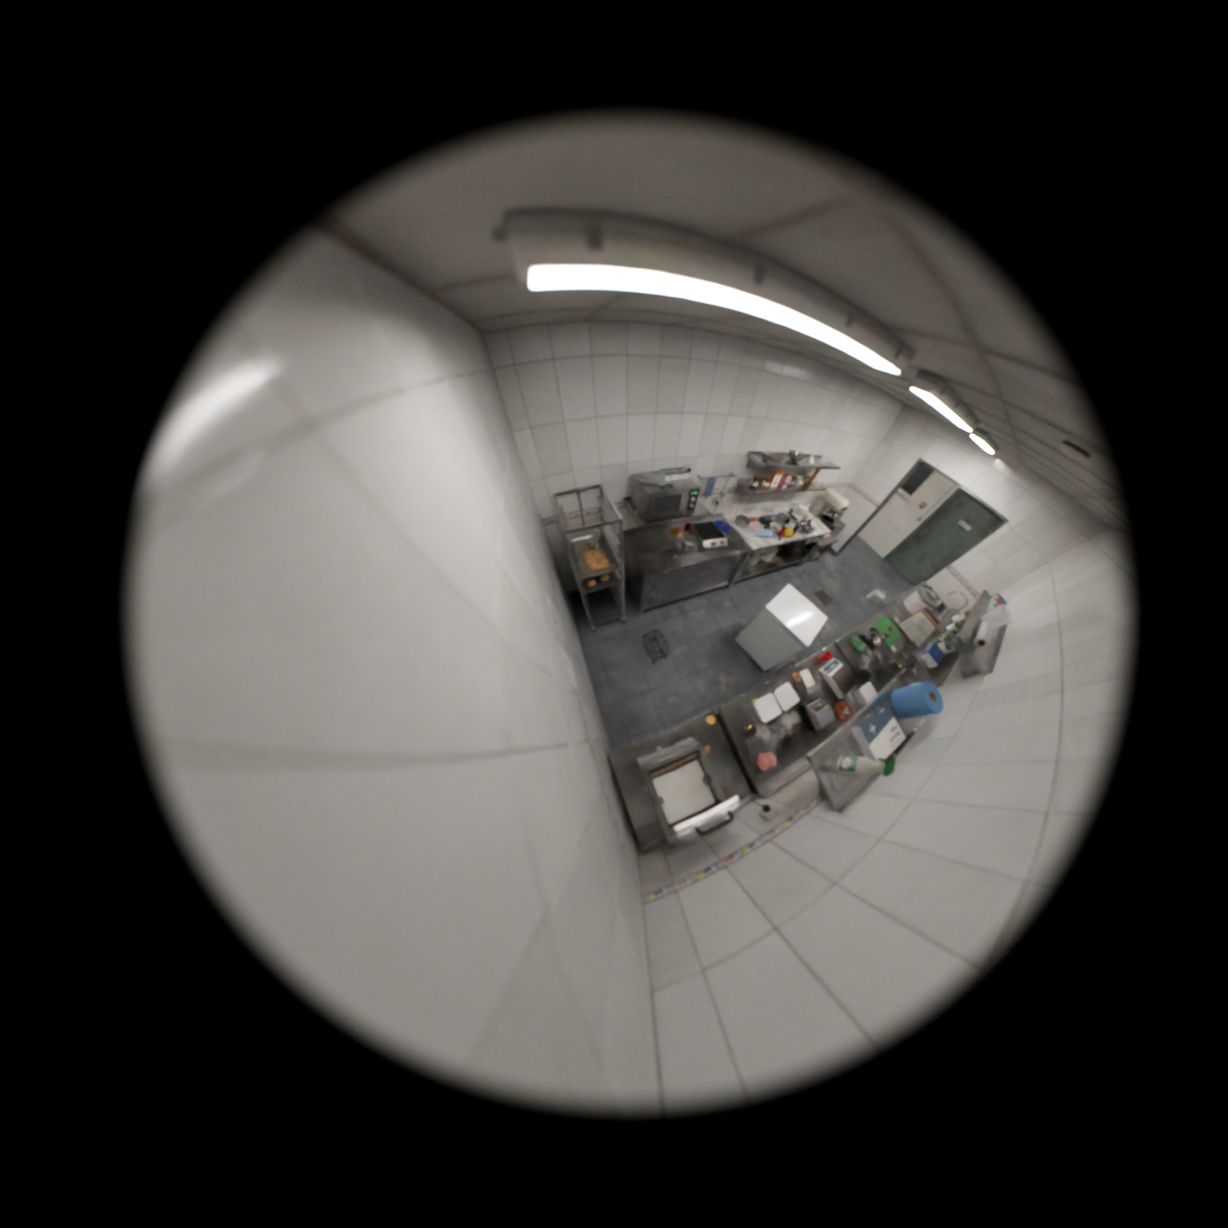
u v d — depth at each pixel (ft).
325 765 0.259
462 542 1.213
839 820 2.076
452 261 0.547
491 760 0.864
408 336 0.683
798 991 0.590
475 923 0.360
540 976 0.392
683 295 1.447
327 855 0.185
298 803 0.185
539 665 2.212
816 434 6.493
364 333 0.413
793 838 2.246
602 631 9.189
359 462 0.482
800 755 4.196
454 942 0.279
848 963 0.609
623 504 7.100
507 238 0.425
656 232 0.495
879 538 12.315
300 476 0.295
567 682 3.413
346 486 0.436
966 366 0.749
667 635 9.105
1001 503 3.893
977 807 0.938
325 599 0.357
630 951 1.059
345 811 0.255
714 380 4.416
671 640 8.984
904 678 3.267
